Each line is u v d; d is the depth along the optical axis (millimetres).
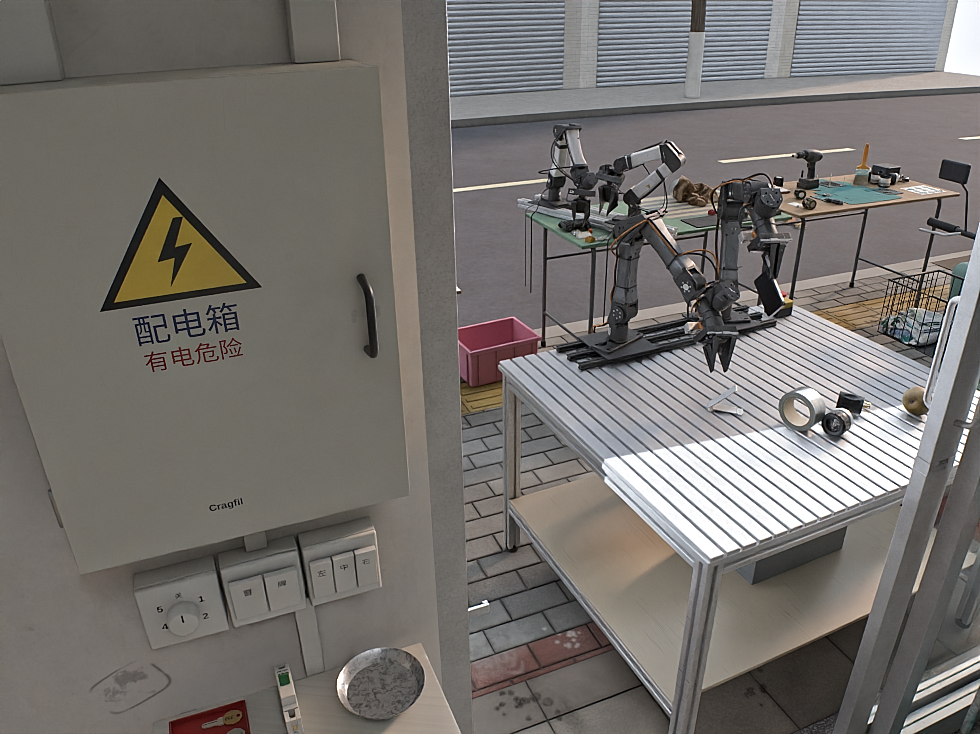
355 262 664
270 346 666
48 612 795
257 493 721
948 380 1389
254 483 716
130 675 868
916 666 1687
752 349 2412
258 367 670
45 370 600
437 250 812
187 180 584
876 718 1816
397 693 916
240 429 688
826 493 1734
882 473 1788
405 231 774
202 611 829
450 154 774
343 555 861
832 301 4704
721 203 2396
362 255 664
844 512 1679
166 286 610
